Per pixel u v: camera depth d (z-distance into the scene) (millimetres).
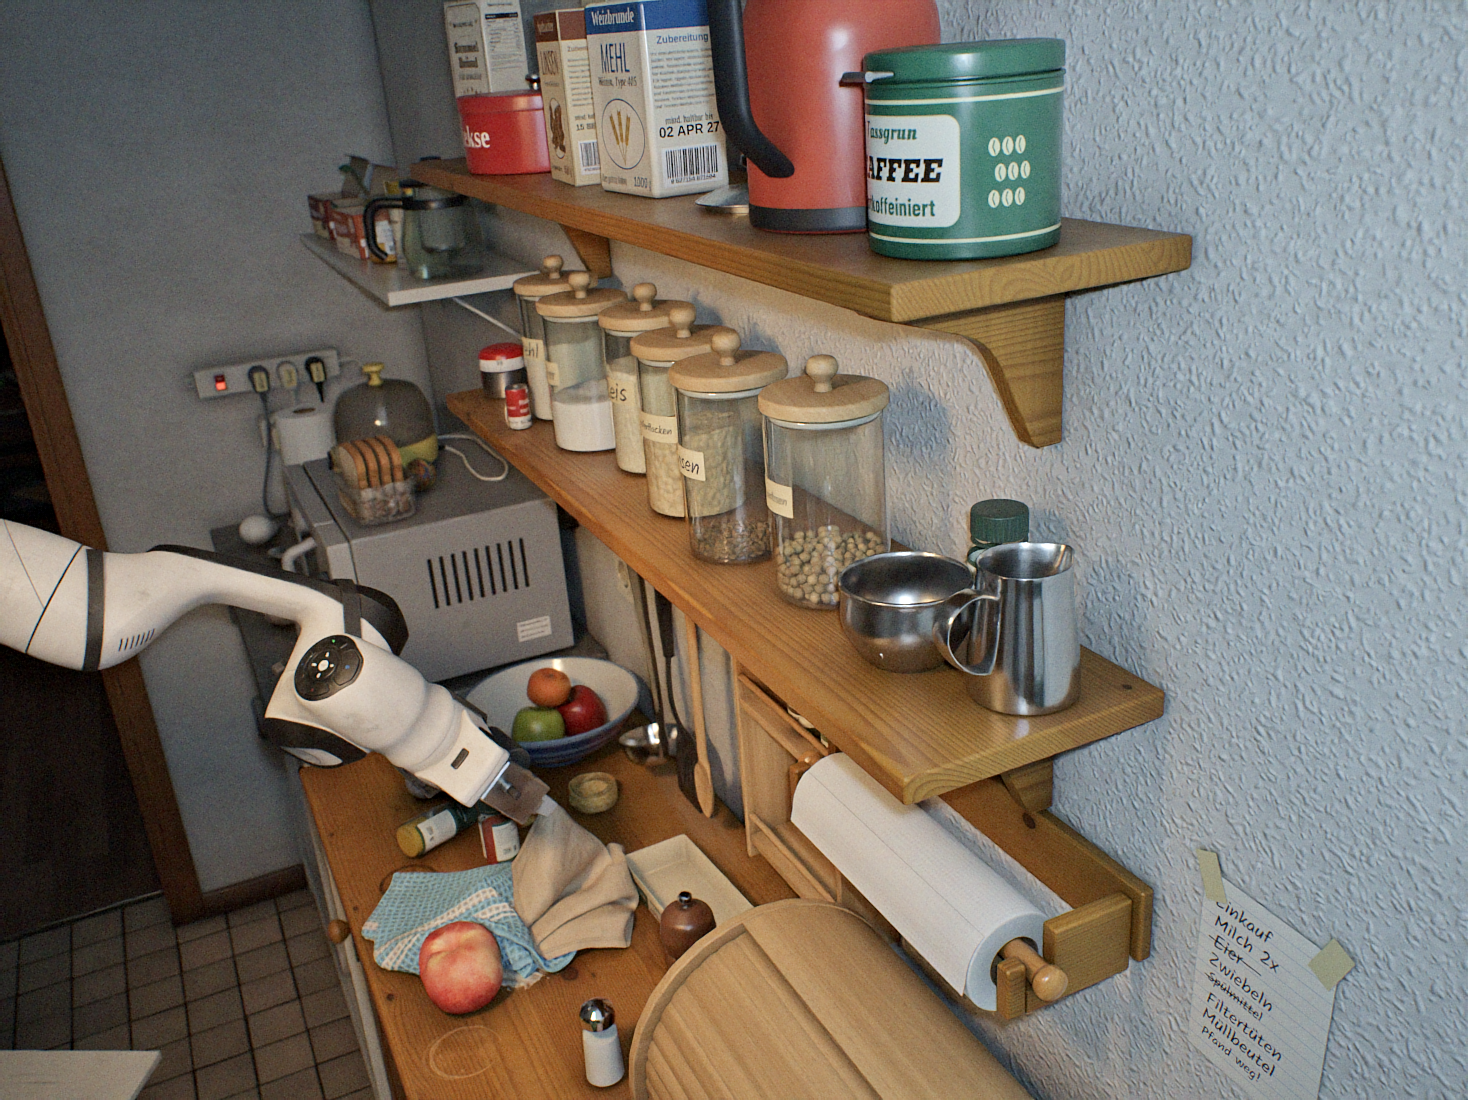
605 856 1500
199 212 2486
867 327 1083
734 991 1114
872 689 869
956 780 782
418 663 1891
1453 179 587
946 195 690
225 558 1259
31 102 2314
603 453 1402
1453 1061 700
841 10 767
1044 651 806
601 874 1463
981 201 689
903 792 769
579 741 1687
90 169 2386
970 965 896
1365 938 737
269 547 2536
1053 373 859
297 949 2807
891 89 688
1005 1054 1150
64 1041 2591
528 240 1902
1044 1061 1091
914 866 971
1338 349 664
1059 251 709
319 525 1865
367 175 2597
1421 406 628
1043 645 805
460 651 1914
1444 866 677
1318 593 712
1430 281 609
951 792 1103
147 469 2590
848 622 880
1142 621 850
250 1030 2583
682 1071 1106
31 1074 1513
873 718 833
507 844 1549
